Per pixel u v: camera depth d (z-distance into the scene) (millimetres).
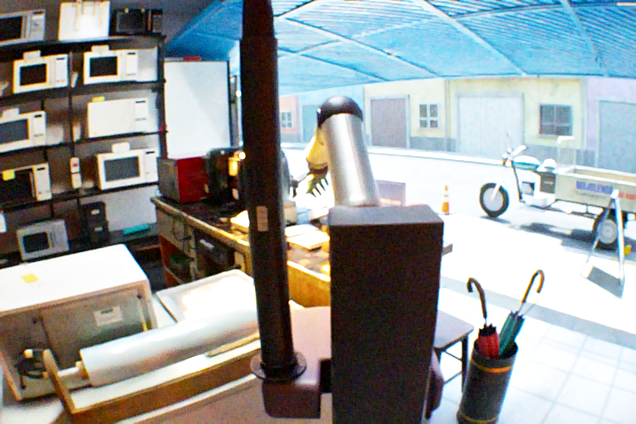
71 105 2604
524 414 1547
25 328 645
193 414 770
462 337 1668
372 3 2177
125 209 3393
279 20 2629
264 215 486
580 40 1927
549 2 1582
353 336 458
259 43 438
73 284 780
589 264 3302
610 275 2959
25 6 3346
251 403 879
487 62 3004
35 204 2408
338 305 449
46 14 3903
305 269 1197
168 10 5188
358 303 447
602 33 1689
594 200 3661
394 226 424
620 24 1492
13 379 619
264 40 439
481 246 4177
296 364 556
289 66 4211
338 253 434
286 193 1957
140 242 3165
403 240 428
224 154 2057
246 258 1556
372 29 2704
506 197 5156
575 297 2680
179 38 3097
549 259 3582
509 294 2930
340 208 501
